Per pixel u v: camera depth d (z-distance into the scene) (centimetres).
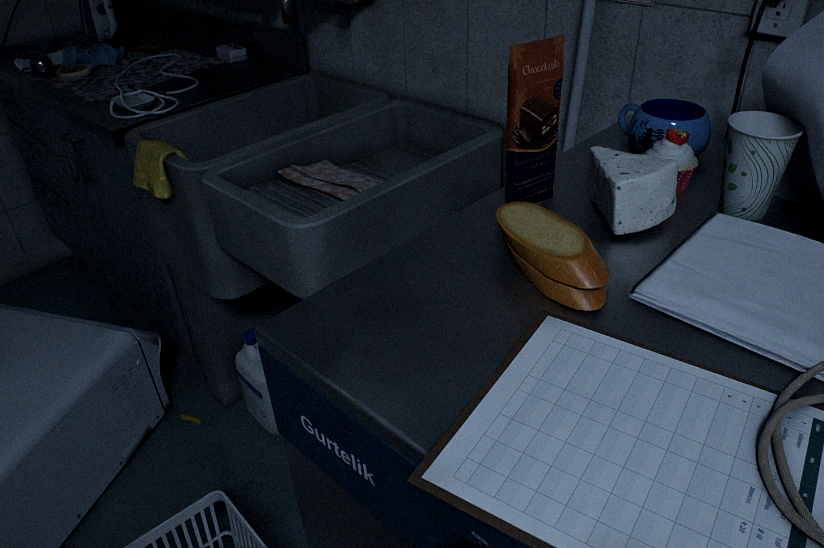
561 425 47.8
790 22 92.5
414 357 55.4
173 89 173.2
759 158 67.8
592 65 120.8
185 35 221.9
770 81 70.0
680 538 39.6
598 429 47.3
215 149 165.1
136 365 175.8
